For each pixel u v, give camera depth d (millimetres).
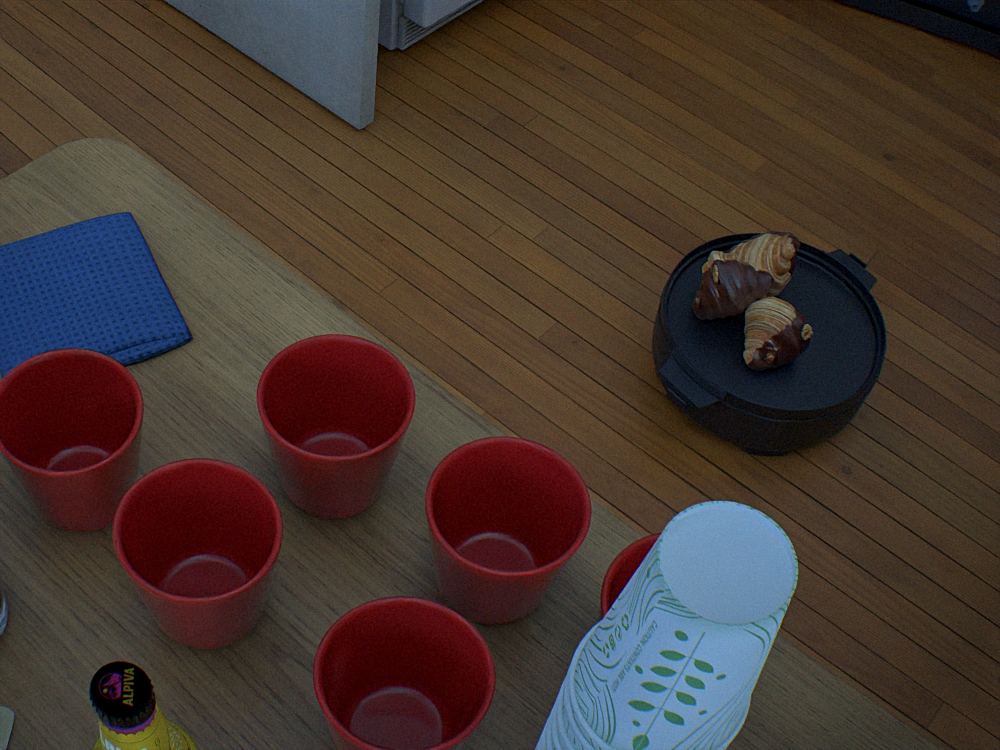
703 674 443
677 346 1759
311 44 2194
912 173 2224
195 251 997
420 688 735
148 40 2396
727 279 1757
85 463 844
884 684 1509
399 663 727
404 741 712
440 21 2396
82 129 2211
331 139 2218
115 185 1045
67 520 794
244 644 761
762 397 1728
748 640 431
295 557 809
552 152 2219
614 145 2239
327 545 816
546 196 2140
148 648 755
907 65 2457
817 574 1636
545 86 2346
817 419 1699
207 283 974
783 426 1704
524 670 756
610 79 2370
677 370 1745
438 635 701
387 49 2403
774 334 1733
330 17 2118
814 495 1728
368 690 733
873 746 713
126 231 999
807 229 2110
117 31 2412
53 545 803
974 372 1893
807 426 1706
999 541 1666
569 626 779
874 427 1815
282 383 823
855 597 1607
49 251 974
